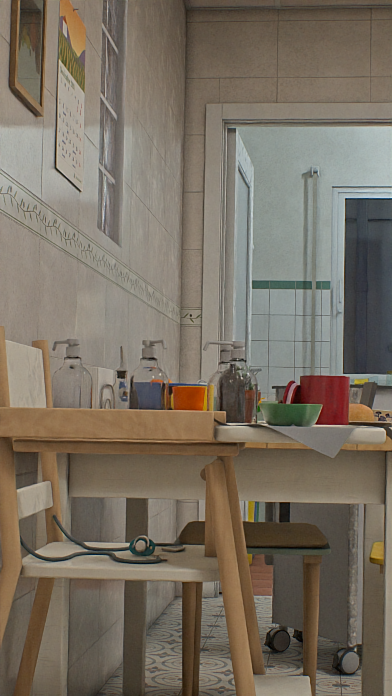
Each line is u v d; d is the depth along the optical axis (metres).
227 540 1.670
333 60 5.154
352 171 6.924
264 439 1.644
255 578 5.693
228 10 5.212
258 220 6.962
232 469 2.021
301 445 2.147
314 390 2.356
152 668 3.650
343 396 2.363
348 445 2.139
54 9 2.678
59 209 2.760
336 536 3.688
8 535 1.700
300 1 5.104
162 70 4.473
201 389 2.673
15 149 2.358
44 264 2.619
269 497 2.217
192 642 3.017
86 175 3.069
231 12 5.210
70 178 2.853
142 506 3.269
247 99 5.181
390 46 5.133
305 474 2.213
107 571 1.707
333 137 6.945
